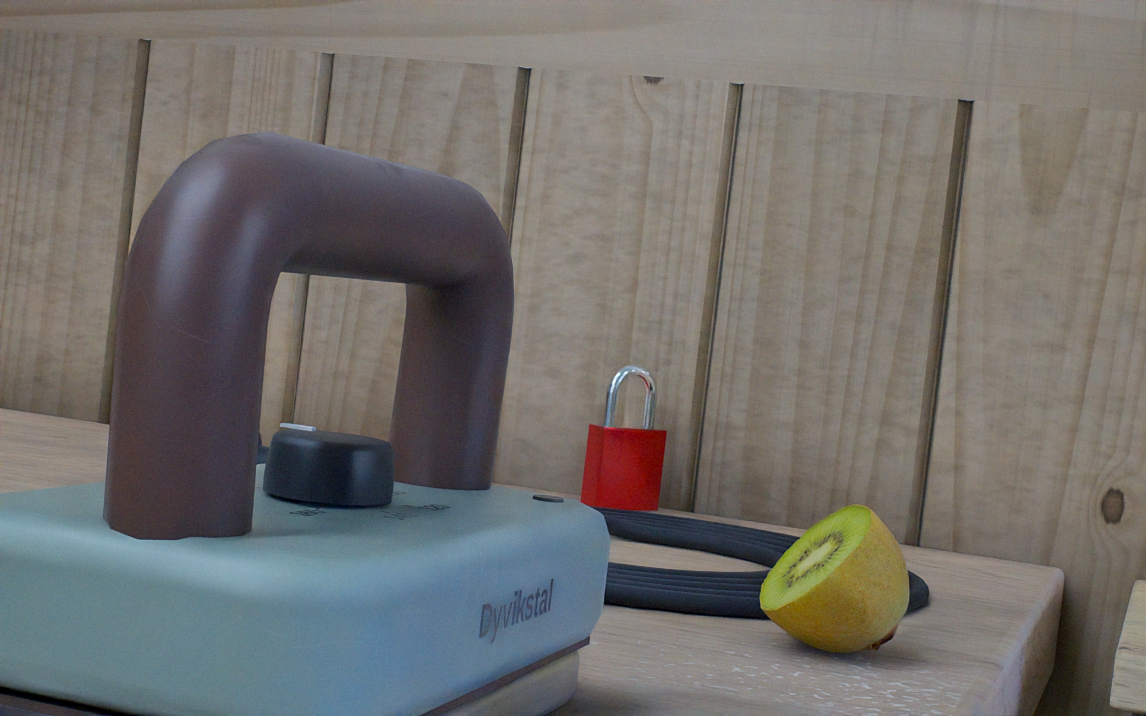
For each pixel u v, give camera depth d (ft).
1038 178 2.788
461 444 1.469
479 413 1.475
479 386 1.474
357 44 3.149
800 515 2.898
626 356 2.991
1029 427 2.788
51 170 3.340
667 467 2.968
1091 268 2.762
